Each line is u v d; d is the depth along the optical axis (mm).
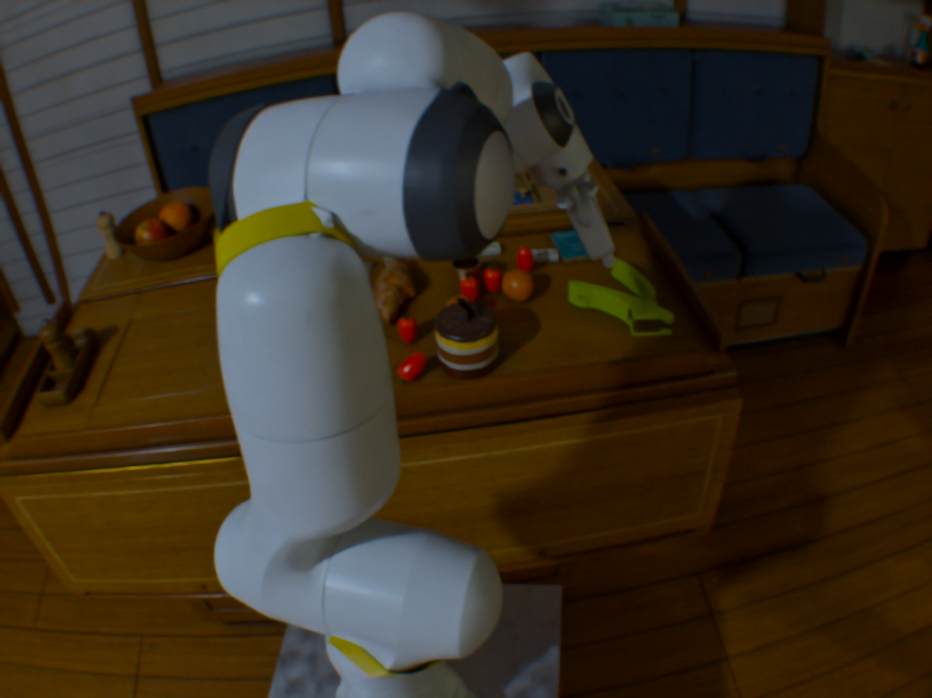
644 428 872
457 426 869
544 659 772
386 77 417
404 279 1039
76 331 1031
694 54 1712
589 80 1719
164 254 1196
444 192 355
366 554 480
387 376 410
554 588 854
